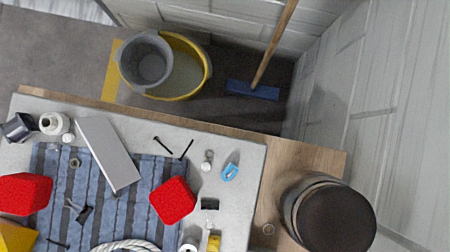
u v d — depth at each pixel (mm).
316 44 1229
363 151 653
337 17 1014
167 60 1377
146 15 1346
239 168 567
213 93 1586
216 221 564
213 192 566
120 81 1586
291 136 1325
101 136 526
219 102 1585
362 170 640
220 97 1586
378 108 630
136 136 568
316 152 679
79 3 1594
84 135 493
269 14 1084
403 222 477
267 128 1582
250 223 565
